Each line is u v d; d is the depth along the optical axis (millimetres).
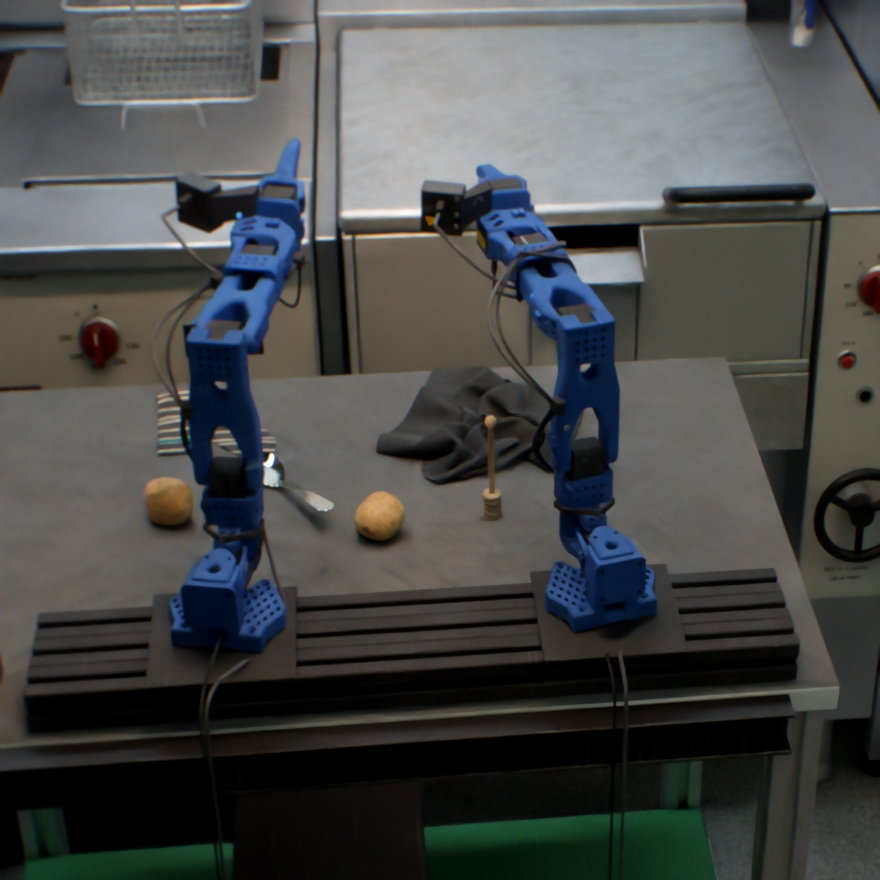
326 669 1747
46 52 2792
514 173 2462
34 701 1714
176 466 2085
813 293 2496
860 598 2772
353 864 2267
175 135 2561
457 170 2465
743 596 1848
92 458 2094
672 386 2241
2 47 2806
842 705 2876
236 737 1740
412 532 1995
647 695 1794
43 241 2318
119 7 2556
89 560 1944
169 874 2480
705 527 2014
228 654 1751
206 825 2911
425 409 2164
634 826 2569
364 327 2450
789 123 2610
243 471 1756
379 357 2475
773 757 1861
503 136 2552
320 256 2412
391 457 2108
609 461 1800
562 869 2502
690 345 2517
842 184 2493
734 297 2486
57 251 2307
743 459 2120
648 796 2982
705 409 2202
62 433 2133
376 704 1766
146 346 2417
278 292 1794
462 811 2947
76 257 2313
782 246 2454
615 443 1790
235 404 1706
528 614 1818
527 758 1773
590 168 2478
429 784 2993
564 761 1777
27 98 2658
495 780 3004
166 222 1809
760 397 2572
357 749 1738
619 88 2690
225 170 2478
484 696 1777
